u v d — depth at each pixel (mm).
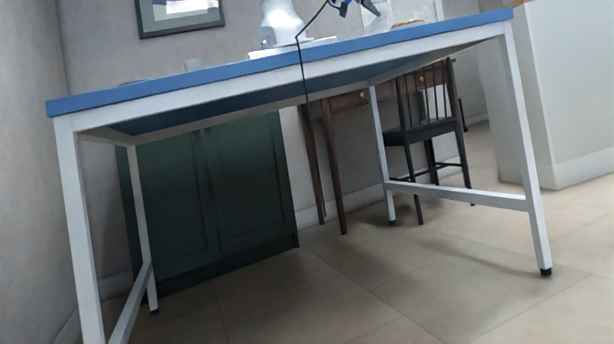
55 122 1047
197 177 2524
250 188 2636
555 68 2488
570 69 2504
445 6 7387
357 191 3359
